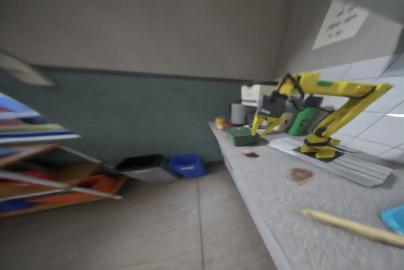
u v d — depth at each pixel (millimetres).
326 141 303
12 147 665
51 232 759
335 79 453
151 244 710
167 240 732
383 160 397
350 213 210
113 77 554
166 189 1125
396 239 134
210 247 703
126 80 577
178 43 518
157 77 600
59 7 377
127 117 729
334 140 318
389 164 373
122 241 721
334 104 488
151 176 1025
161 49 519
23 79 465
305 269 140
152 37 483
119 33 452
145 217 865
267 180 288
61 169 862
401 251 159
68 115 634
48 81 494
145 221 838
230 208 950
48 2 366
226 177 1311
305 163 367
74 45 447
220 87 728
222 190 1129
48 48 437
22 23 383
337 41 412
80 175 804
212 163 1504
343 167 297
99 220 837
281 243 165
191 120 874
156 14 439
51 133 736
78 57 475
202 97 751
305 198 239
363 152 453
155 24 457
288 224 189
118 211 904
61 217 851
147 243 715
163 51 526
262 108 153
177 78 627
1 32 386
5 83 480
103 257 649
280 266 438
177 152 1140
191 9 451
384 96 353
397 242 137
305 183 281
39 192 662
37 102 556
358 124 438
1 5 351
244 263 639
